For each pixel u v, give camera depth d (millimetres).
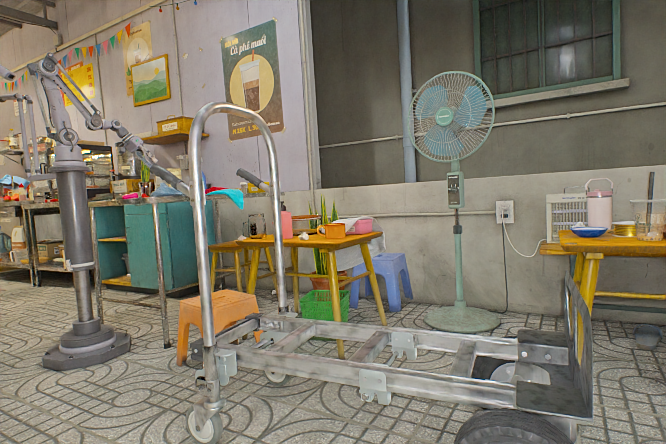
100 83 3912
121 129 2012
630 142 2560
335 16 3543
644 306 1875
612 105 2589
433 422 1192
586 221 1962
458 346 1138
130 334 2051
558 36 2671
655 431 1087
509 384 844
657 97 2471
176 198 1956
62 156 1811
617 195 1888
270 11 2807
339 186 3684
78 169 1822
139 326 2325
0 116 5094
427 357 1653
